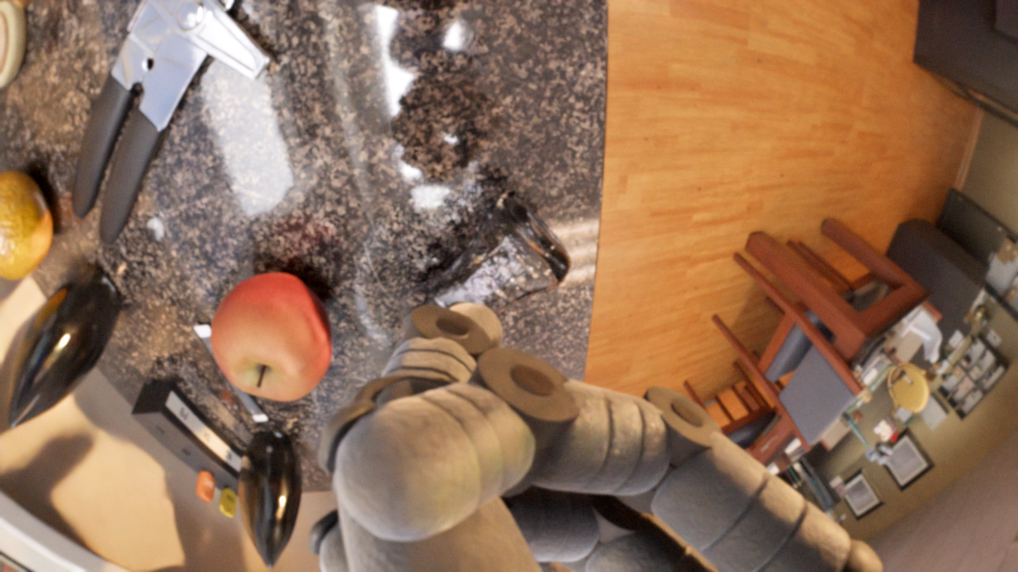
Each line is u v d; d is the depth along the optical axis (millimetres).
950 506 1558
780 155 1222
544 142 184
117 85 89
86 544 96
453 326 102
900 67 1045
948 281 1460
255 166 149
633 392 1958
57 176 96
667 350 1793
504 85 161
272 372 154
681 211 1268
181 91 108
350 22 125
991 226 1522
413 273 211
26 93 57
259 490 217
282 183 159
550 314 259
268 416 254
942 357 1627
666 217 1267
